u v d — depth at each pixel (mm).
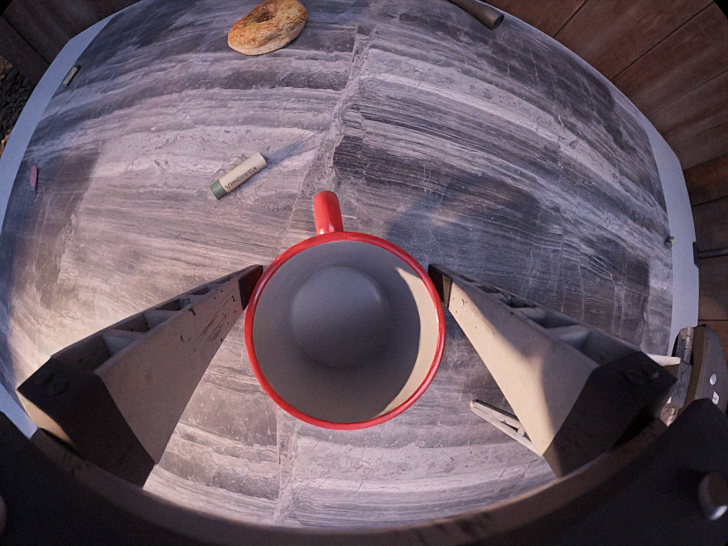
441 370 195
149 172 178
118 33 174
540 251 213
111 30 172
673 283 261
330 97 201
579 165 231
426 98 211
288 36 186
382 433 187
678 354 61
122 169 175
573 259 218
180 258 179
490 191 211
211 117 188
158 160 180
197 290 74
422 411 192
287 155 193
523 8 246
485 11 210
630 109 281
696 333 54
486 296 71
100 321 164
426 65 215
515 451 199
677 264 268
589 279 220
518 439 80
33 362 139
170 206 180
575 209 224
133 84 178
